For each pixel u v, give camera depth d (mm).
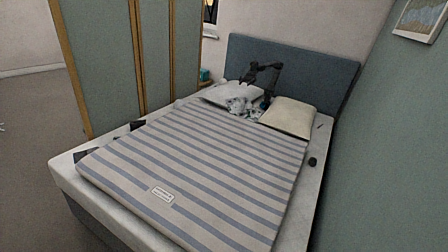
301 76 2041
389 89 806
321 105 2059
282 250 837
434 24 600
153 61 1578
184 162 1070
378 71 1134
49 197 1459
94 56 1142
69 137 2033
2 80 2861
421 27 706
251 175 1056
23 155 1756
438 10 608
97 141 1252
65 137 2025
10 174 1575
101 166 974
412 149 459
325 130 1772
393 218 422
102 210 894
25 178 1564
